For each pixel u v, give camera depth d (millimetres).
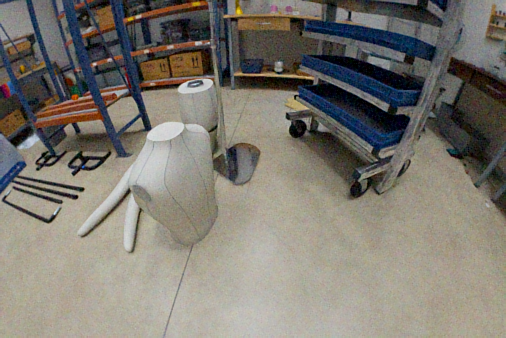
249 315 549
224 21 1948
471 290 461
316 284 611
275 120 1471
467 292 462
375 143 679
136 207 819
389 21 1586
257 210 859
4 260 580
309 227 785
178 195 533
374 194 898
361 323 493
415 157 1128
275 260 688
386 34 459
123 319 514
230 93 1958
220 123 902
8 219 782
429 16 367
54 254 662
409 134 639
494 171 980
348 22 1322
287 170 1045
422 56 441
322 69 814
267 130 1358
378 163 784
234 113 1579
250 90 2014
